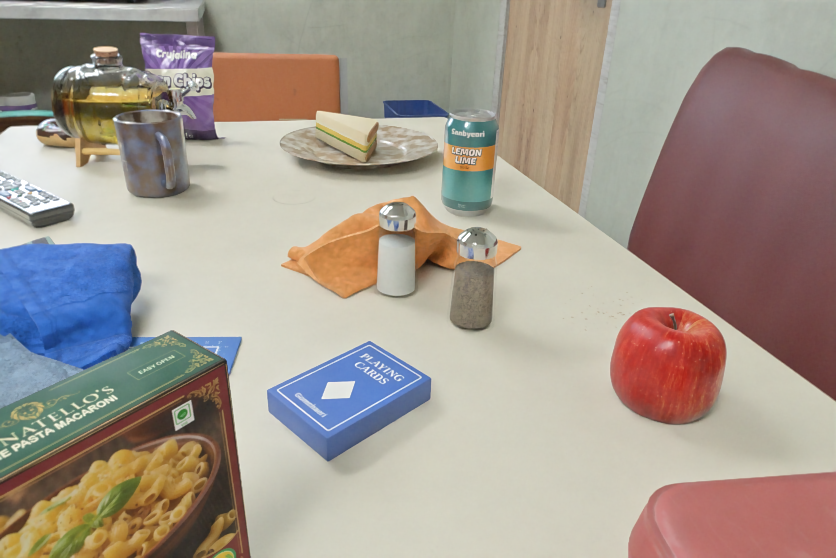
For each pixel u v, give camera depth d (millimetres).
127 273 515
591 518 350
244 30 2785
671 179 1298
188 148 999
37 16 2051
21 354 447
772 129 1082
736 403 450
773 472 388
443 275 620
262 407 426
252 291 575
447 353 495
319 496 357
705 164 1211
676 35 1502
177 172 788
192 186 834
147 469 234
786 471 390
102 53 846
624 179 1761
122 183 834
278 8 2782
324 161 878
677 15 1492
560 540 336
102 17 2101
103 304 481
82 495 214
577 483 374
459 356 492
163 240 671
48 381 419
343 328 523
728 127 1171
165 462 240
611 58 1771
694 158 1240
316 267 580
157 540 249
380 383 424
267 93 1550
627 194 1753
